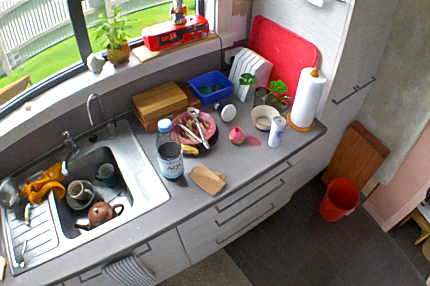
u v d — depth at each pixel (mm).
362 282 1424
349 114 1443
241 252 1653
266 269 1566
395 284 1350
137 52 1043
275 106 1217
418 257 1458
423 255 1457
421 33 887
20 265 635
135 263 831
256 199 1237
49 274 647
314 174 1839
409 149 1256
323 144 1475
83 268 691
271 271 1555
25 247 697
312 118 1080
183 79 1264
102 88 982
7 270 602
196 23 1040
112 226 804
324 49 945
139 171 961
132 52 1075
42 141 954
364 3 739
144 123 1070
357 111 1527
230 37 1199
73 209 1005
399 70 1146
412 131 1204
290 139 1081
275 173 1149
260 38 1231
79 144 1043
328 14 833
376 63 1211
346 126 1568
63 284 704
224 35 1174
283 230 1757
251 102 1231
